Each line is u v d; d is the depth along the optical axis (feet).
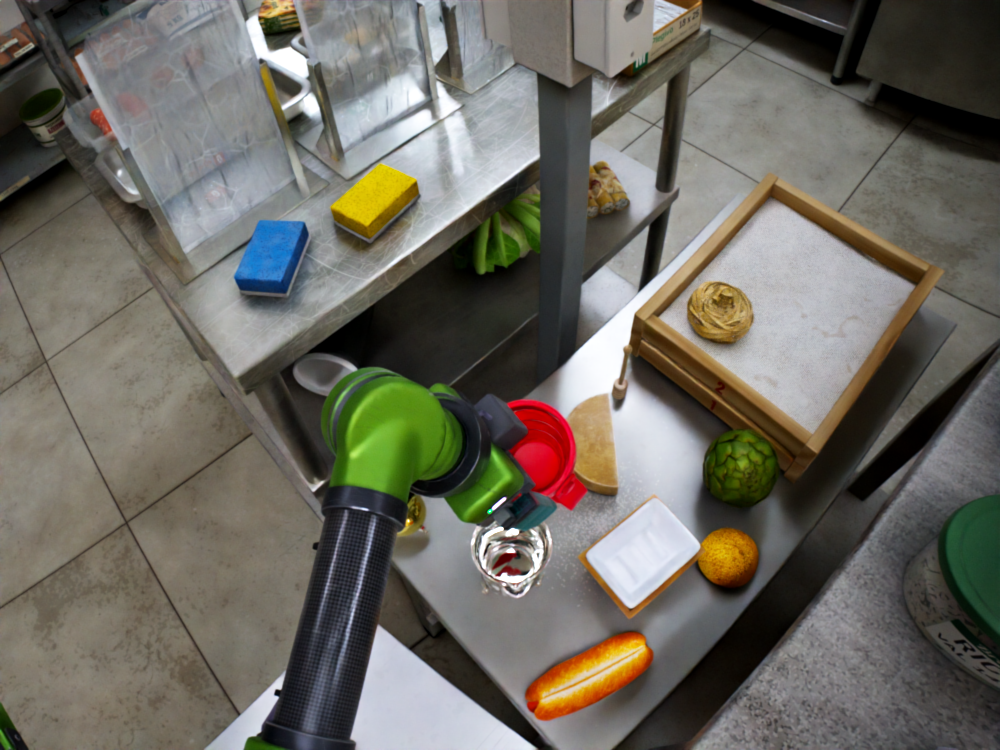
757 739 1.148
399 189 2.632
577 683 1.991
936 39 4.852
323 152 3.042
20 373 6.671
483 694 3.782
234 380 2.404
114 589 4.902
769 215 2.956
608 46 1.802
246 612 4.557
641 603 2.140
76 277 7.401
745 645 2.937
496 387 4.600
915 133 5.558
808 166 5.699
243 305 2.588
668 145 3.563
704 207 5.761
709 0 7.901
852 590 1.267
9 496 5.710
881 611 1.221
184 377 6.098
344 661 0.993
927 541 1.277
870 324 2.425
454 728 2.365
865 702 1.131
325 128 2.877
